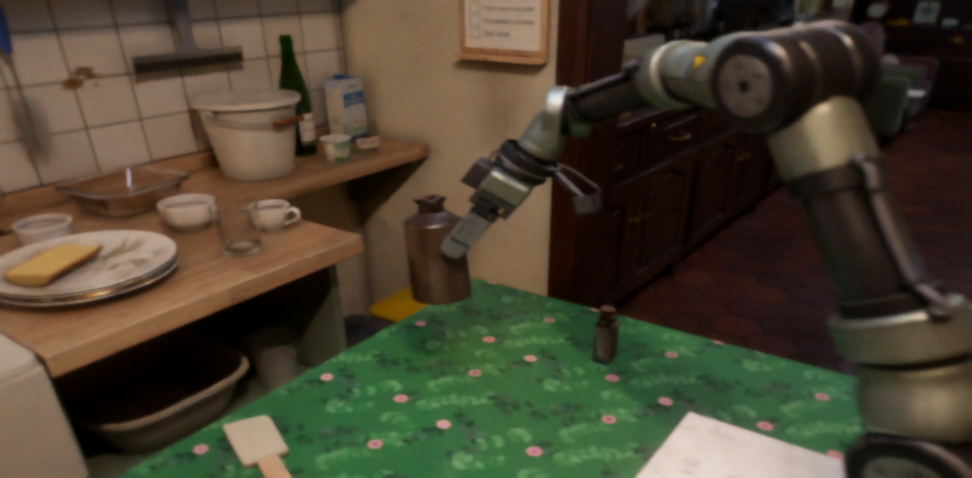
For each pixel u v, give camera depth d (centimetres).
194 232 122.1
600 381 89.3
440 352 96.5
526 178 75.5
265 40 165.3
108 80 140.0
